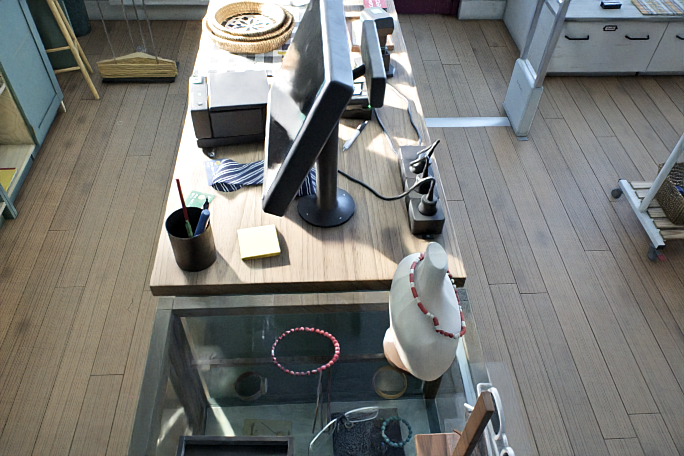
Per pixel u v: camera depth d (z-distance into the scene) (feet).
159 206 8.078
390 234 3.736
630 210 8.289
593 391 6.276
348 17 5.712
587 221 8.111
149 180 8.449
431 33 11.809
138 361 6.375
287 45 5.365
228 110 4.090
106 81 10.141
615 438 5.915
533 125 9.671
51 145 8.950
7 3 7.678
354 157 4.273
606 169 8.916
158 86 10.169
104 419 5.901
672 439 5.929
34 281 7.104
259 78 4.307
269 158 3.221
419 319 2.635
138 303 6.918
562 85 10.560
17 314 6.761
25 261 7.321
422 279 2.640
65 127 9.276
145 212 7.988
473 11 12.145
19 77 7.956
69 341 6.528
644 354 6.619
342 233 3.731
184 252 3.331
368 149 4.343
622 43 10.120
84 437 5.765
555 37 8.081
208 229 3.322
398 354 3.062
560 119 9.811
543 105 10.091
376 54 2.948
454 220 8.047
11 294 6.958
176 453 2.642
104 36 11.341
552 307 7.047
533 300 7.113
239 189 3.995
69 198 8.144
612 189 8.595
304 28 3.268
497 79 10.642
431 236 3.721
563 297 7.161
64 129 9.239
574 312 7.006
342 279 3.466
